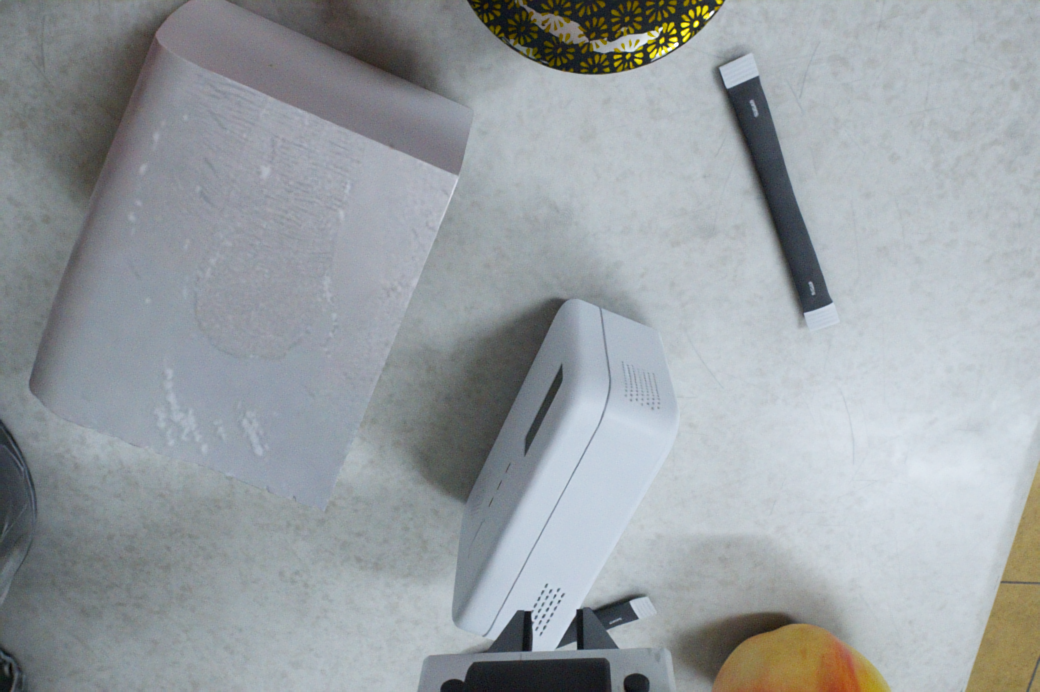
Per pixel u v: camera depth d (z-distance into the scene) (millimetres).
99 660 478
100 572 453
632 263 379
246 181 273
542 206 369
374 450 420
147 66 273
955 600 452
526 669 204
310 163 275
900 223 370
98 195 273
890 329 390
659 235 373
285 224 276
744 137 356
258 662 476
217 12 320
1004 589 1530
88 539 444
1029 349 393
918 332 390
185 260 274
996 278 379
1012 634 1572
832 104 350
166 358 278
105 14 340
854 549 439
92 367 277
